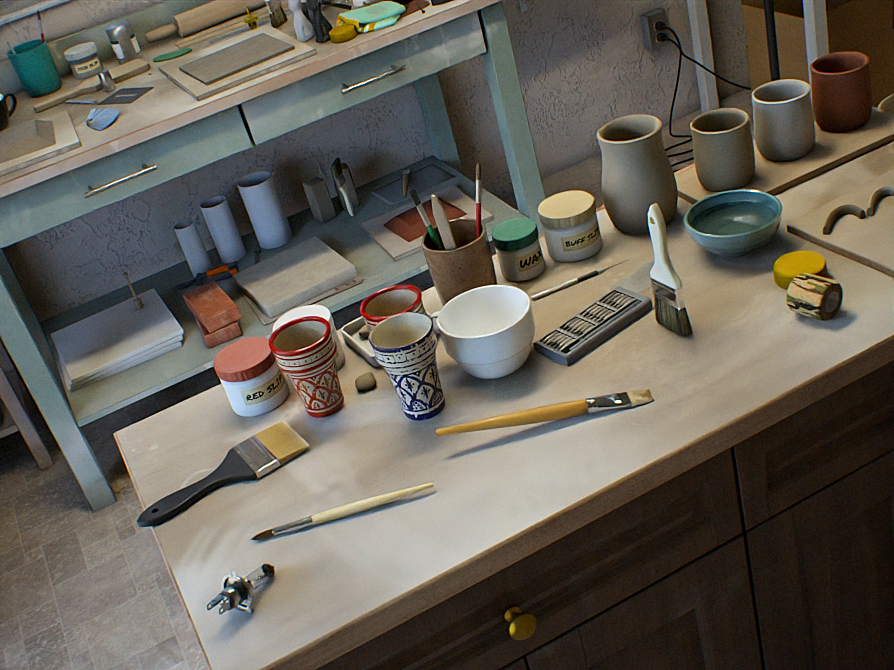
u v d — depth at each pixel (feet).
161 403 10.719
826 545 4.920
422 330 4.675
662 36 12.347
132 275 11.187
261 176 10.865
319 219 11.097
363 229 10.758
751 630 4.911
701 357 4.598
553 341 4.868
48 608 8.657
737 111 5.568
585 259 5.459
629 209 5.423
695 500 4.468
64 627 8.434
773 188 5.514
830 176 5.553
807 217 5.214
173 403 10.668
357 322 5.367
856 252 4.883
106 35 10.079
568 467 4.235
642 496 4.305
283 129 8.902
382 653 4.070
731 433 4.245
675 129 12.953
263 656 3.812
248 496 4.557
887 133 5.692
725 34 12.980
